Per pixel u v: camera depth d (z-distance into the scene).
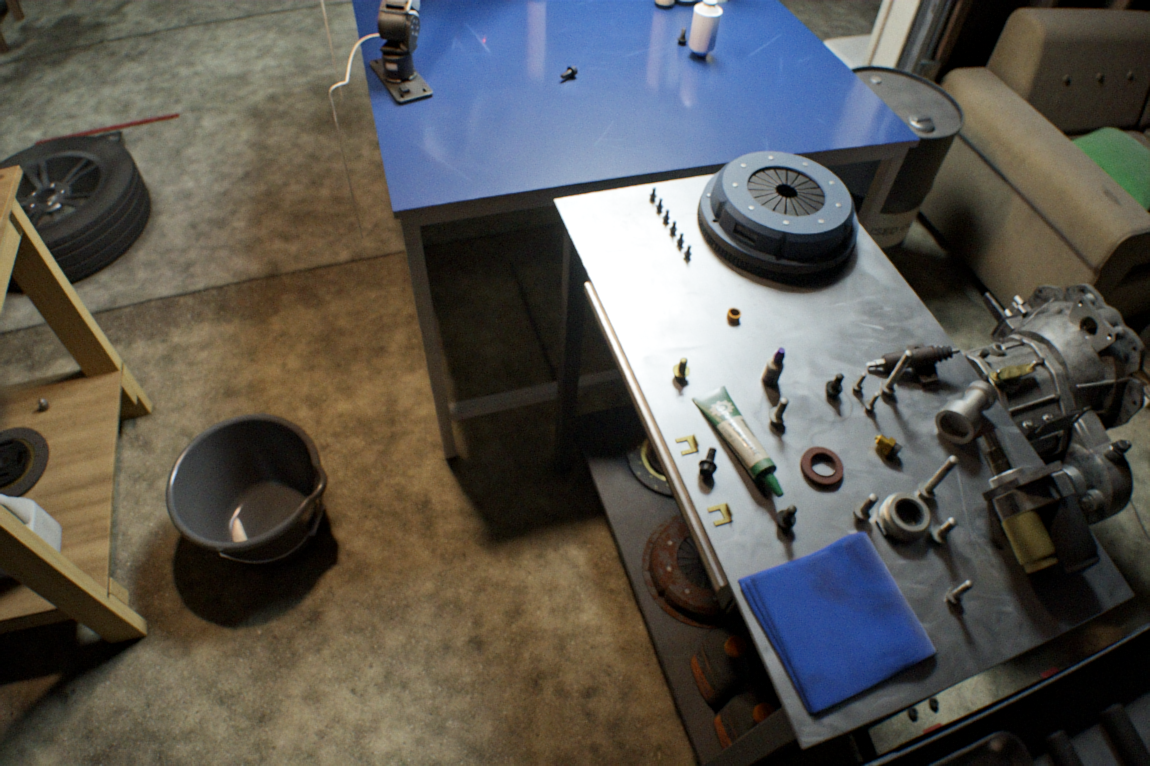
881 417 0.958
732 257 1.118
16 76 2.997
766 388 0.980
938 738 0.667
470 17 1.622
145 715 1.431
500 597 1.652
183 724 1.428
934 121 1.838
